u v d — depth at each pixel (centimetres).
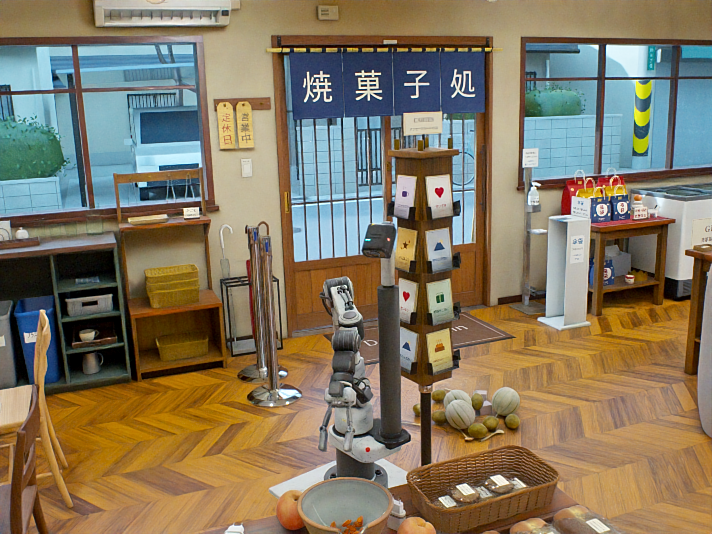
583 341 472.6
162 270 444.1
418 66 489.9
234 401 395.4
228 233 470.8
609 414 362.6
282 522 148.0
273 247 484.4
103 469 323.6
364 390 138.2
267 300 384.0
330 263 512.1
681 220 536.0
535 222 560.4
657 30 566.2
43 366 276.9
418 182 251.0
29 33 402.4
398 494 162.4
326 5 463.0
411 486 153.6
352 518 149.0
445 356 269.1
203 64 441.6
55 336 408.6
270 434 354.2
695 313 399.6
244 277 478.1
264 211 476.8
